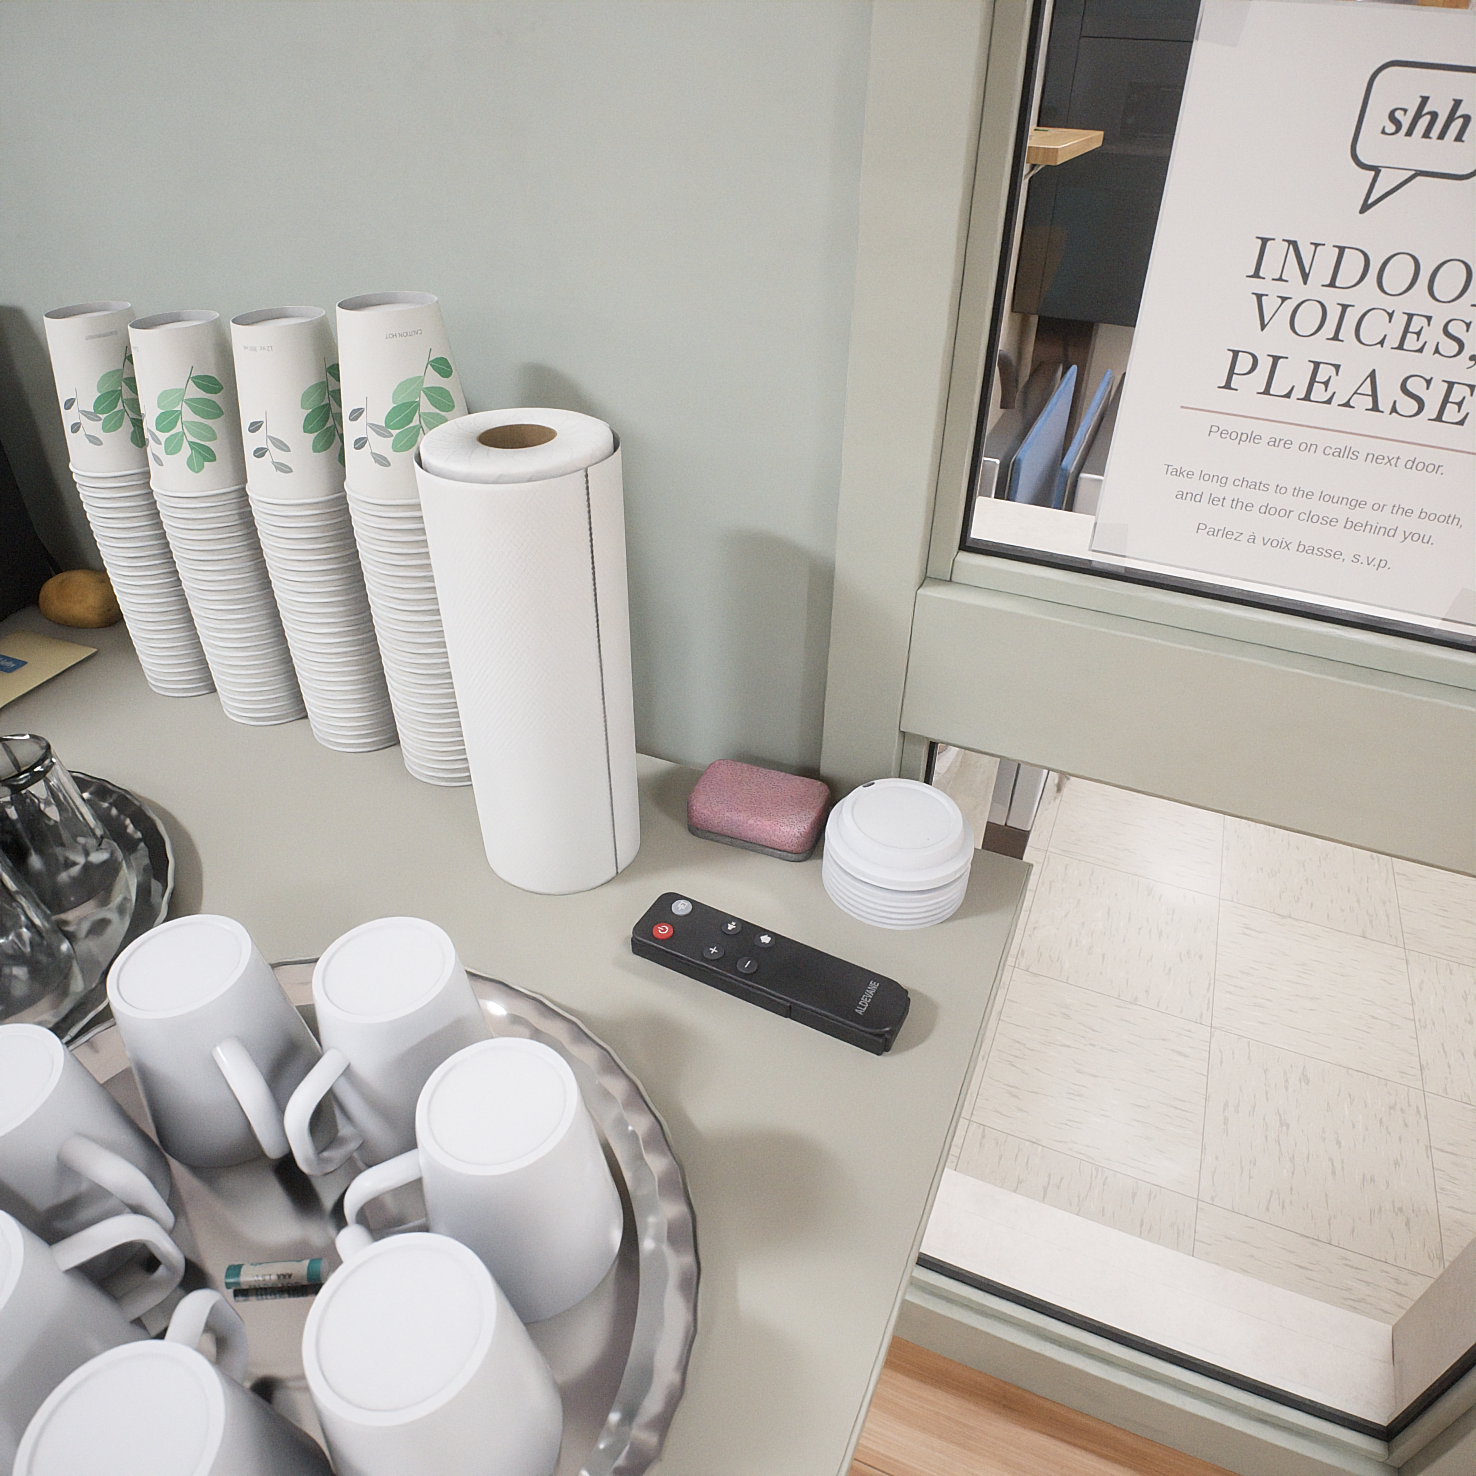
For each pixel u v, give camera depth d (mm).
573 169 560
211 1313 362
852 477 580
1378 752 537
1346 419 490
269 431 616
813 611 655
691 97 513
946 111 459
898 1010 536
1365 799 554
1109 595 575
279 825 682
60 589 879
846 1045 539
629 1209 457
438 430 518
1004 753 638
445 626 544
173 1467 283
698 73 505
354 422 579
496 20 531
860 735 678
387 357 556
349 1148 456
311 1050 499
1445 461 481
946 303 507
